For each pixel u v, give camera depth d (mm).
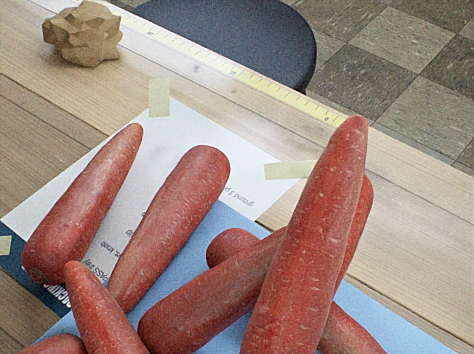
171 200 526
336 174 399
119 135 584
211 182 543
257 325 400
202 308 447
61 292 526
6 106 652
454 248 546
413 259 540
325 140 618
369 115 1923
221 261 497
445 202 574
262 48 1107
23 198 583
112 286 496
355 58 2069
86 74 677
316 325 398
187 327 451
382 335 496
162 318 458
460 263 537
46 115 643
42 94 661
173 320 454
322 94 1976
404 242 550
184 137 622
